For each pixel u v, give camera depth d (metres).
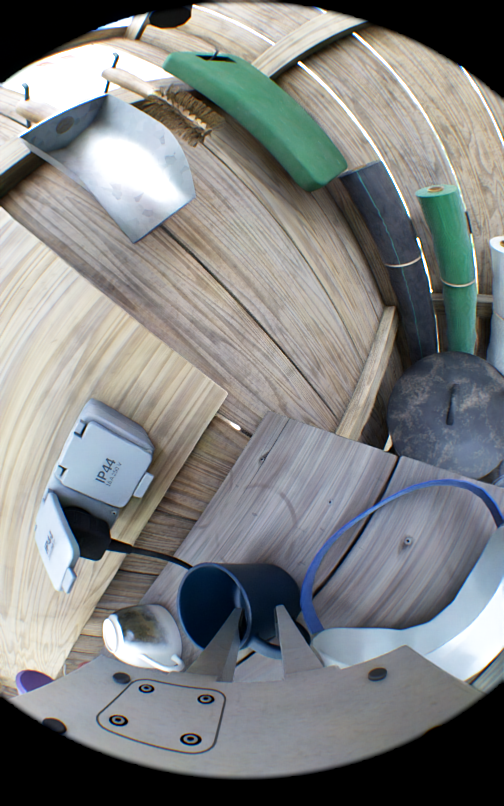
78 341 0.167
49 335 0.149
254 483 0.269
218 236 0.286
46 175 0.113
